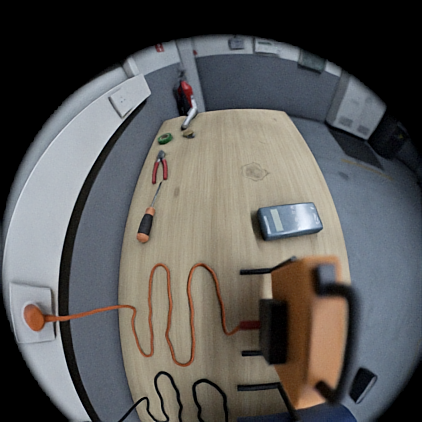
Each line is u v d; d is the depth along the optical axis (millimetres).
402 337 783
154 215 374
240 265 323
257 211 348
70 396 75
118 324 317
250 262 323
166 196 384
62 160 114
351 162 1390
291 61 592
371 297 1018
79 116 98
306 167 369
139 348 293
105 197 285
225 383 266
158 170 415
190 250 341
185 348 293
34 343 60
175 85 510
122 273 347
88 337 207
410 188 1204
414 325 750
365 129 1181
